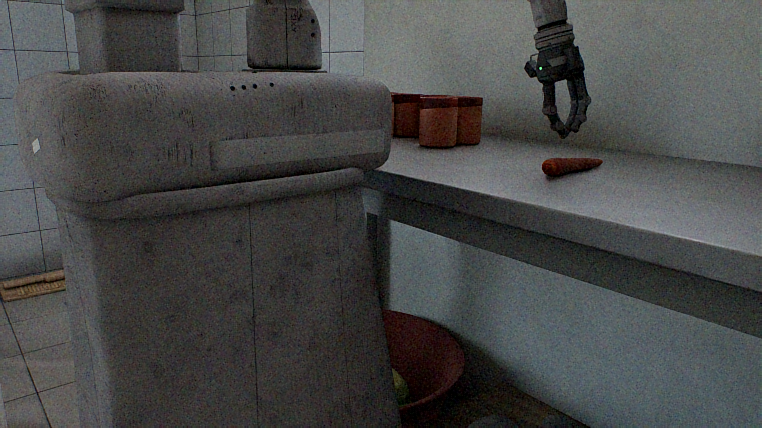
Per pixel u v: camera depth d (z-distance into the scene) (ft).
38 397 5.367
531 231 2.202
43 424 4.962
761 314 1.713
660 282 1.942
